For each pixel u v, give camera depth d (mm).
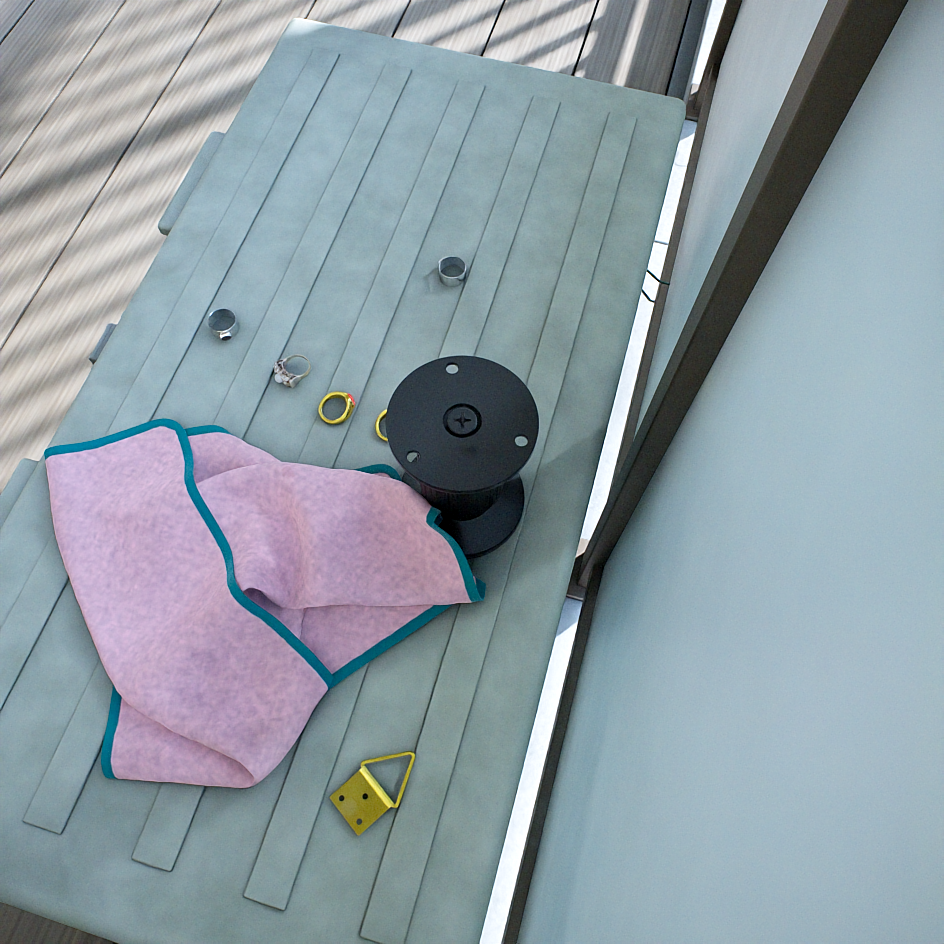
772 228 350
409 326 576
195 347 567
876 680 150
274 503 505
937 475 148
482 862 434
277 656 468
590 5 1393
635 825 325
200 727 442
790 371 274
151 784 448
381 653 477
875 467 178
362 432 541
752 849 190
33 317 1115
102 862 432
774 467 262
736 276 382
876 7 258
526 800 772
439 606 488
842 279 243
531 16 1380
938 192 185
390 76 677
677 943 228
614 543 720
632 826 330
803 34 443
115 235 1176
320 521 483
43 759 453
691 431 459
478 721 464
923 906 117
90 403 548
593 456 536
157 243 1170
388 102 665
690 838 243
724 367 407
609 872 351
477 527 492
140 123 1269
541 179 635
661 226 1064
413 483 507
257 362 560
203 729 441
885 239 213
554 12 1385
